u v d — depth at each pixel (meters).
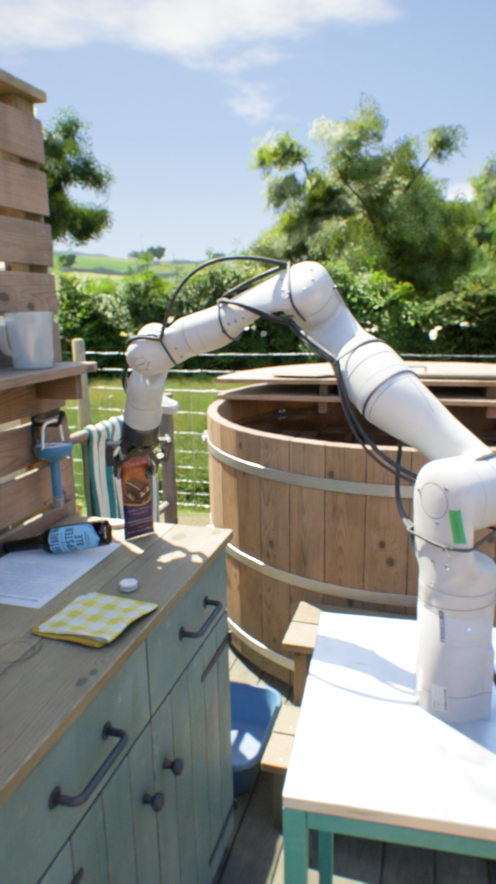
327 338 0.969
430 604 0.748
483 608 0.729
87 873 0.863
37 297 1.360
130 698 0.967
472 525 0.692
